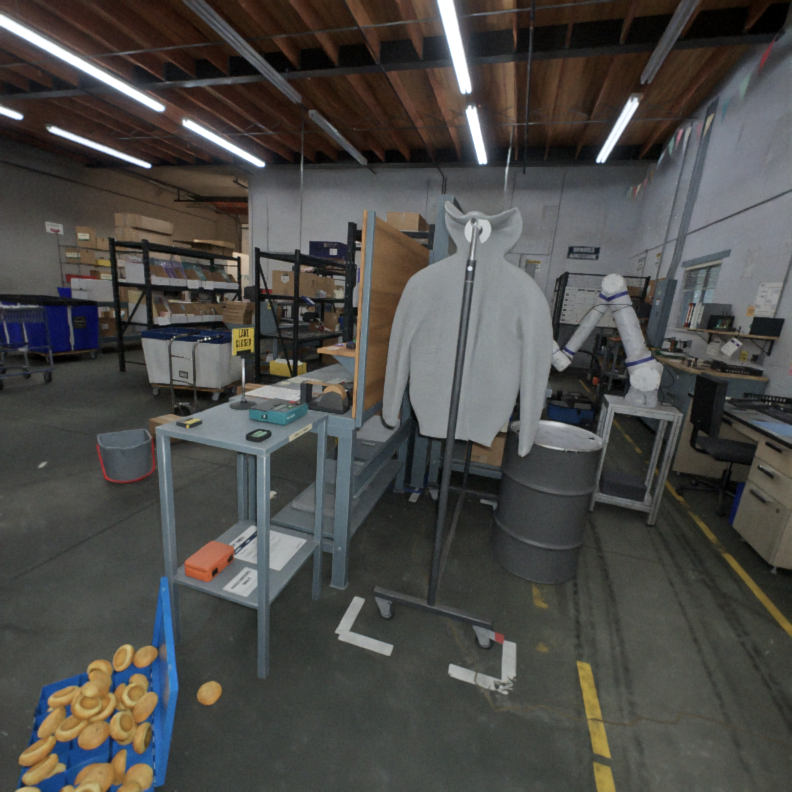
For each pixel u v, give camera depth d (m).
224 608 1.733
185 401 4.634
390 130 7.996
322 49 5.727
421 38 5.227
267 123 8.121
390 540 2.310
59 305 5.867
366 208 10.760
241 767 1.168
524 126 7.725
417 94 6.836
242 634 1.612
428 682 1.473
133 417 3.976
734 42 4.483
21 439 3.265
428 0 4.664
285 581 1.498
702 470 3.565
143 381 5.367
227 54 6.088
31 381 4.946
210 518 2.384
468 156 9.064
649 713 1.423
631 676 1.563
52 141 10.366
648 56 5.352
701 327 4.594
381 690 1.429
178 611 1.522
